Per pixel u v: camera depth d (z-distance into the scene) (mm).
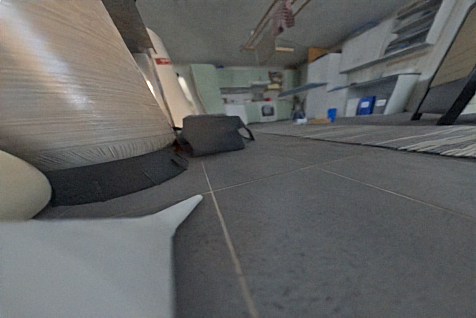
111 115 261
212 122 636
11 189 158
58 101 212
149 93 351
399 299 105
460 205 192
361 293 111
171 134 411
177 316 108
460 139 489
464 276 115
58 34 200
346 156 442
